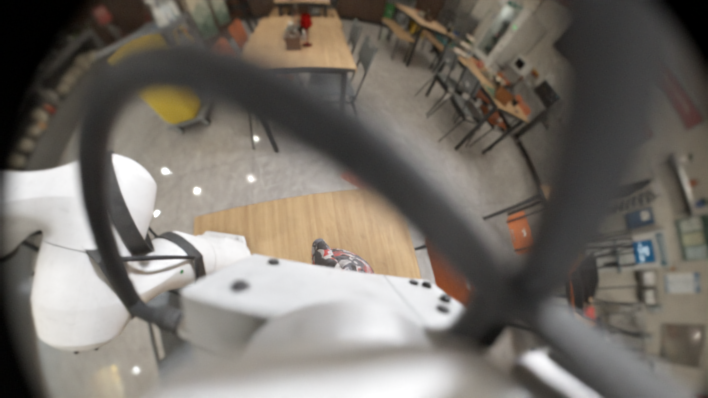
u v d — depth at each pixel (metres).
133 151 0.829
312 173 1.286
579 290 0.716
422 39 2.841
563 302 1.875
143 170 0.105
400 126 1.655
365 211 0.517
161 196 0.893
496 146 2.137
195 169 1.027
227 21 1.070
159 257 0.130
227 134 1.164
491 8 1.612
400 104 1.767
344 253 0.330
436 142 1.737
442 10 2.331
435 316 0.058
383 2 1.995
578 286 0.725
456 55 1.082
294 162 1.269
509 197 1.898
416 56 2.377
